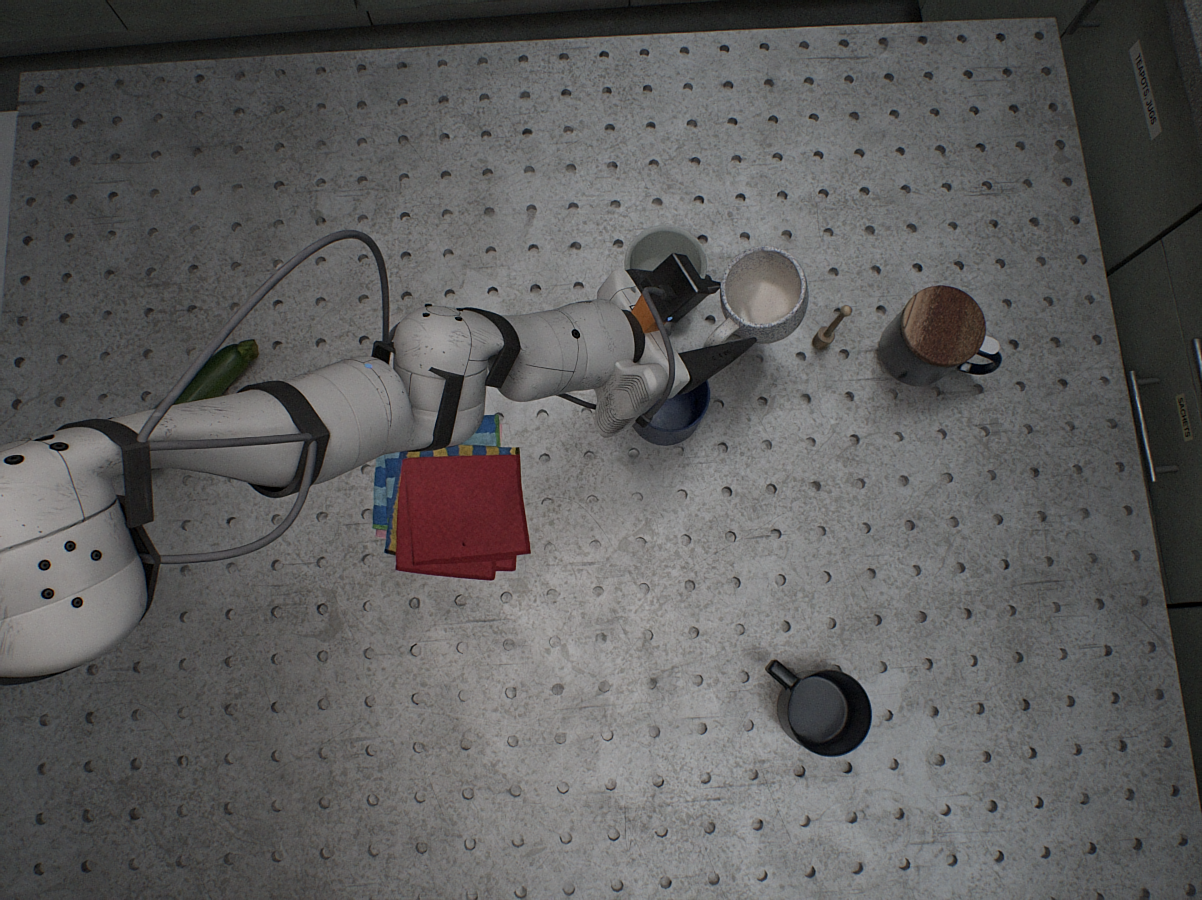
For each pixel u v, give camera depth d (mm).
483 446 1023
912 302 974
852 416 1052
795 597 1011
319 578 1011
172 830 958
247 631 999
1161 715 988
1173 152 1227
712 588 1012
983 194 1108
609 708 986
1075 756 979
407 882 950
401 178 1116
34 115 1121
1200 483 1231
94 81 1130
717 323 1073
